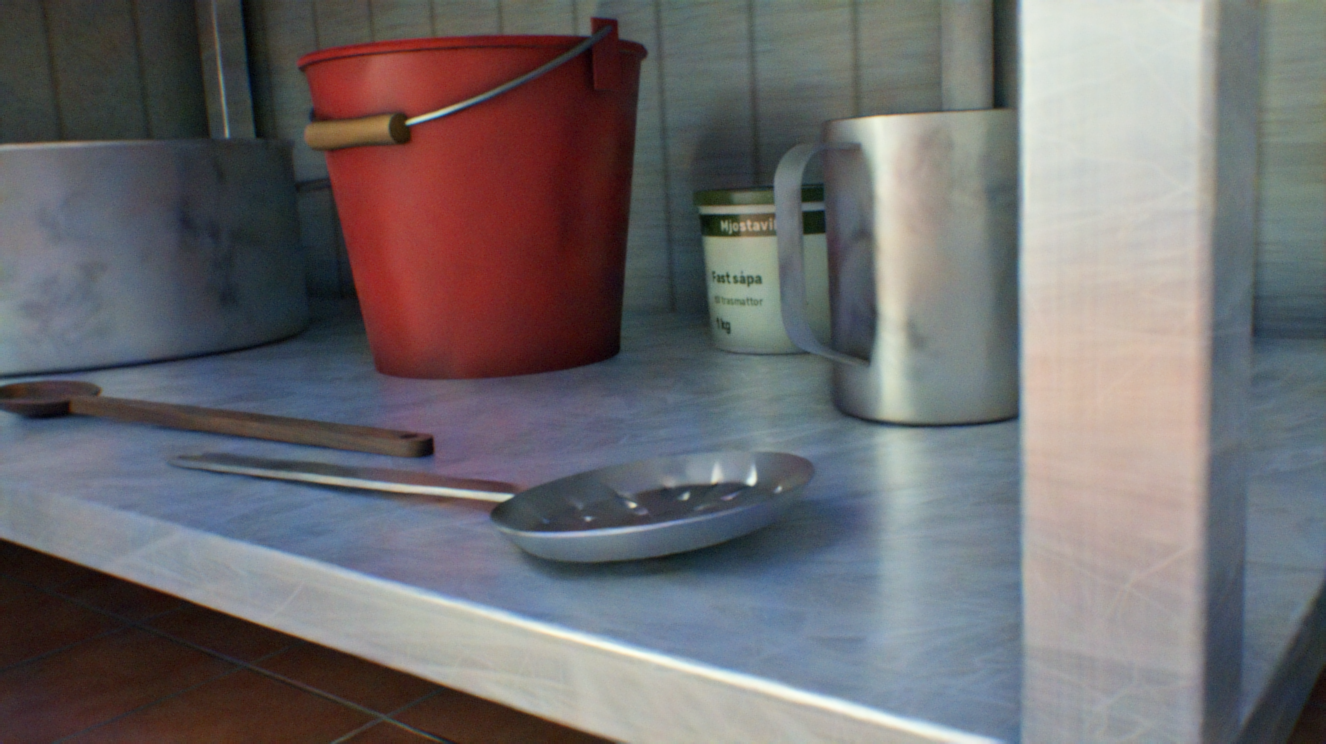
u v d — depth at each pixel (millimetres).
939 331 526
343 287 1327
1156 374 215
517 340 726
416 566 379
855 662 290
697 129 999
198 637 869
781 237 524
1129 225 213
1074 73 215
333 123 708
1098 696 231
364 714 729
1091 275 219
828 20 908
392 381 735
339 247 1320
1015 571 347
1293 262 739
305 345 923
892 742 262
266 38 1340
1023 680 241
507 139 691
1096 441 223
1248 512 390
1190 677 220
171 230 861
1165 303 212
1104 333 219
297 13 1299
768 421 566
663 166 1027
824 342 758
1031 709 241
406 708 734
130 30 1277
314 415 639
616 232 764
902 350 533
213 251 887
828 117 921
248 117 1332
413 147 690
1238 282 223
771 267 746
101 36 1253
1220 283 212
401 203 704
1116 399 220
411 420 612
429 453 530
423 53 672
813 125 930
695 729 298
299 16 1297
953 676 279
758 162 967
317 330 1016
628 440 541
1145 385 216
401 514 440
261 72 1356
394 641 369
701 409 602
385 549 399
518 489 426
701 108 993
